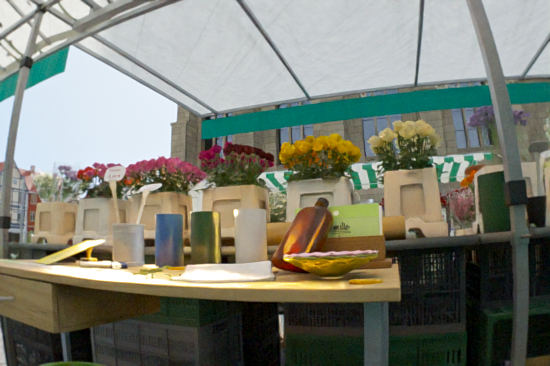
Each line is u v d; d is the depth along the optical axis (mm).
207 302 1351
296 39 2649
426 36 2573
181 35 2489
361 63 3052
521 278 824
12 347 1465
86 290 753
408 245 1039
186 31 2442
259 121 4028
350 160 1486
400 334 1045
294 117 3897
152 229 1643
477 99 3289
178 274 763
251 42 2674
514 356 791
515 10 2043
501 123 899
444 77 3332
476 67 3047
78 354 1931
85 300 744
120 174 1014
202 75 3186
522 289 818
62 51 2387
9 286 714
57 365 981
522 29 2276
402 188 1308
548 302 970
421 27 2389
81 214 1826
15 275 706
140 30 2366
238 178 1522
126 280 602
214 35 2529
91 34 2172
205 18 2306
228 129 4141
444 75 3283
